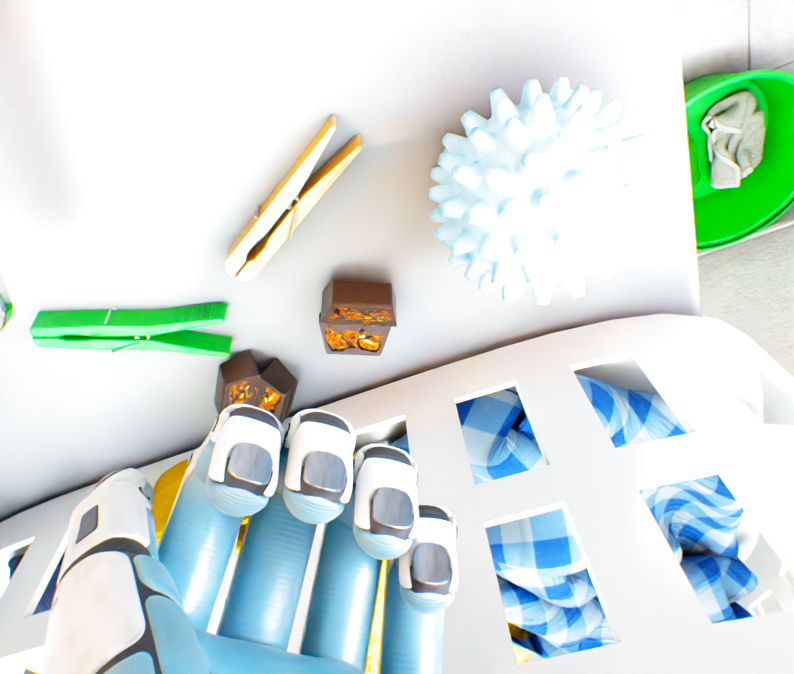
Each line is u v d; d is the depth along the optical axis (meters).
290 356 0.282
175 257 0.242
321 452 0.129
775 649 0.155
